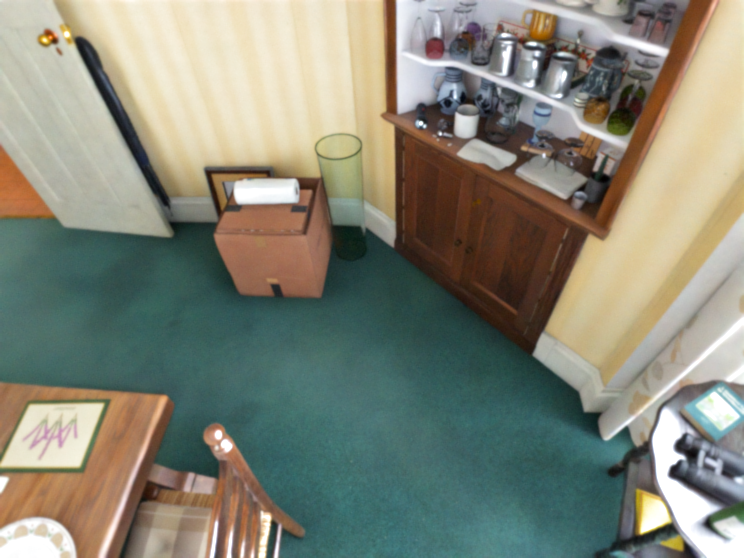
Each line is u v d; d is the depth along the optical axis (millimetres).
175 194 2554
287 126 2157
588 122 1236
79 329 2165
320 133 2177
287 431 1780
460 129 1666
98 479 951
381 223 2425
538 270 1648
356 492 1612
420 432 1758
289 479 1651
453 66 1729
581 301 1587
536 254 1627
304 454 1714
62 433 1021
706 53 895
